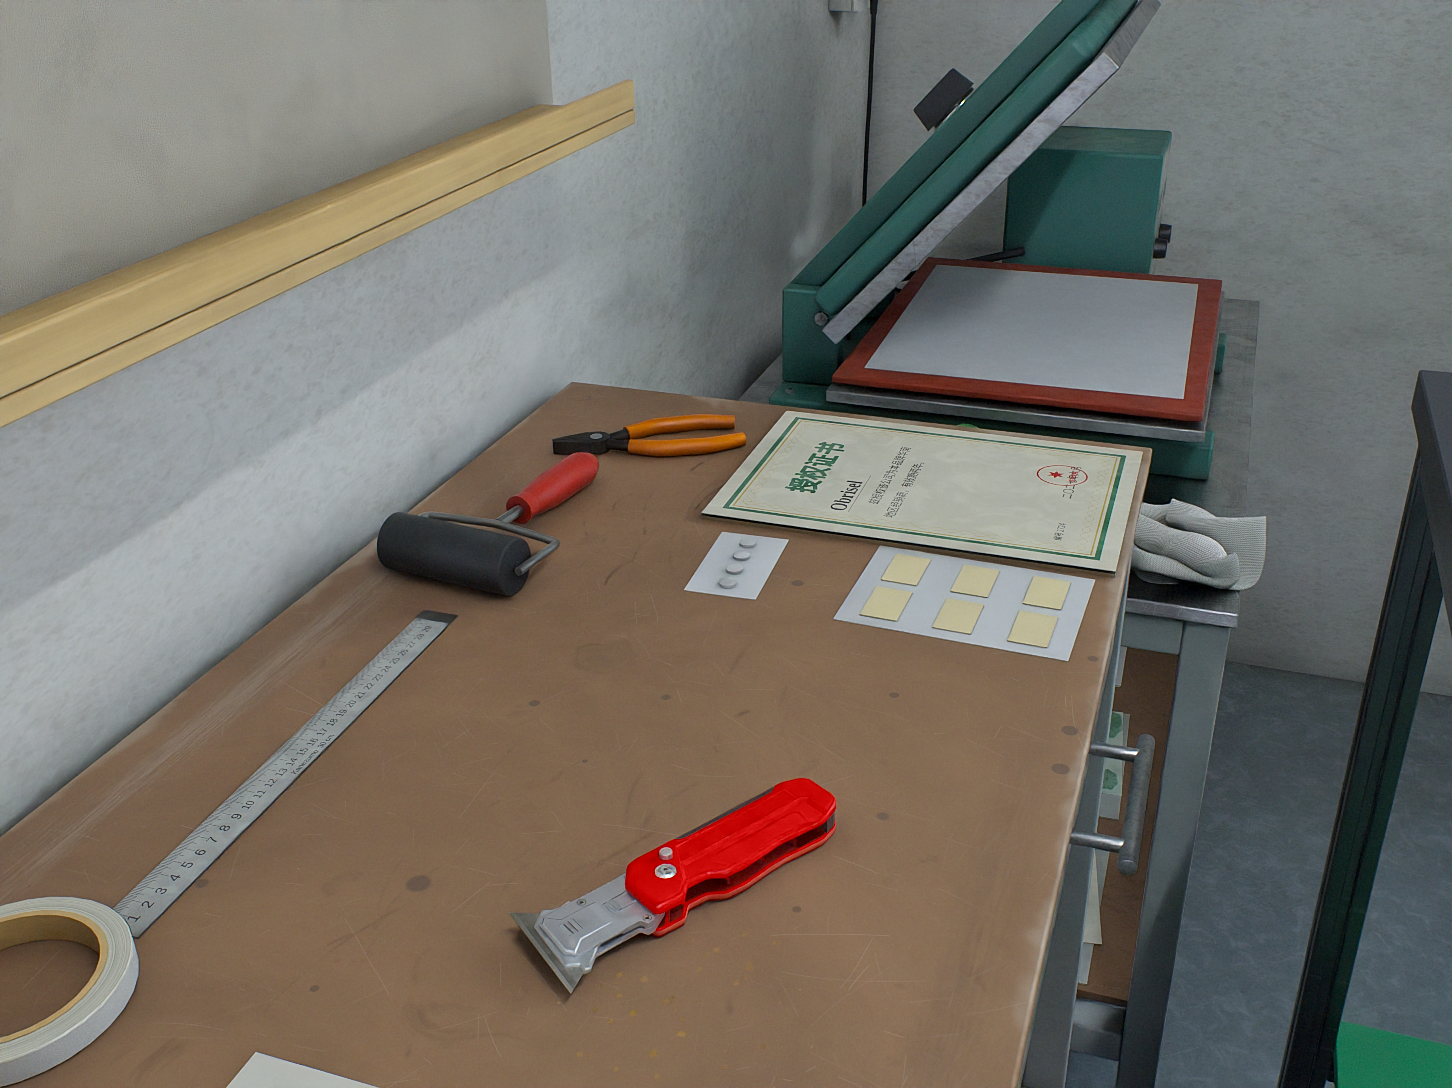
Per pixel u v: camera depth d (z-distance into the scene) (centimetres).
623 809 74.4
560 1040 60.5
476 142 93.1
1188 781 136.6
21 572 74.2
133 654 83.0
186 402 84.4
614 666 87.0
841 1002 62.1
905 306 177.1
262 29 84.4
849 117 216.6
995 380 153.4
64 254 72.4
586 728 81.1
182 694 84.9
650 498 108.4
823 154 205.9
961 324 170.4
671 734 80.4
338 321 97.8
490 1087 58.3
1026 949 64.9
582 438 116.0
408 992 63.1
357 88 94.2
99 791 76.5
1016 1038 60.2
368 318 101.2
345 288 98.0
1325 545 232.3
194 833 73.0
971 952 64.7
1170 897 143.0
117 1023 61.7
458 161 90.6
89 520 78.3
